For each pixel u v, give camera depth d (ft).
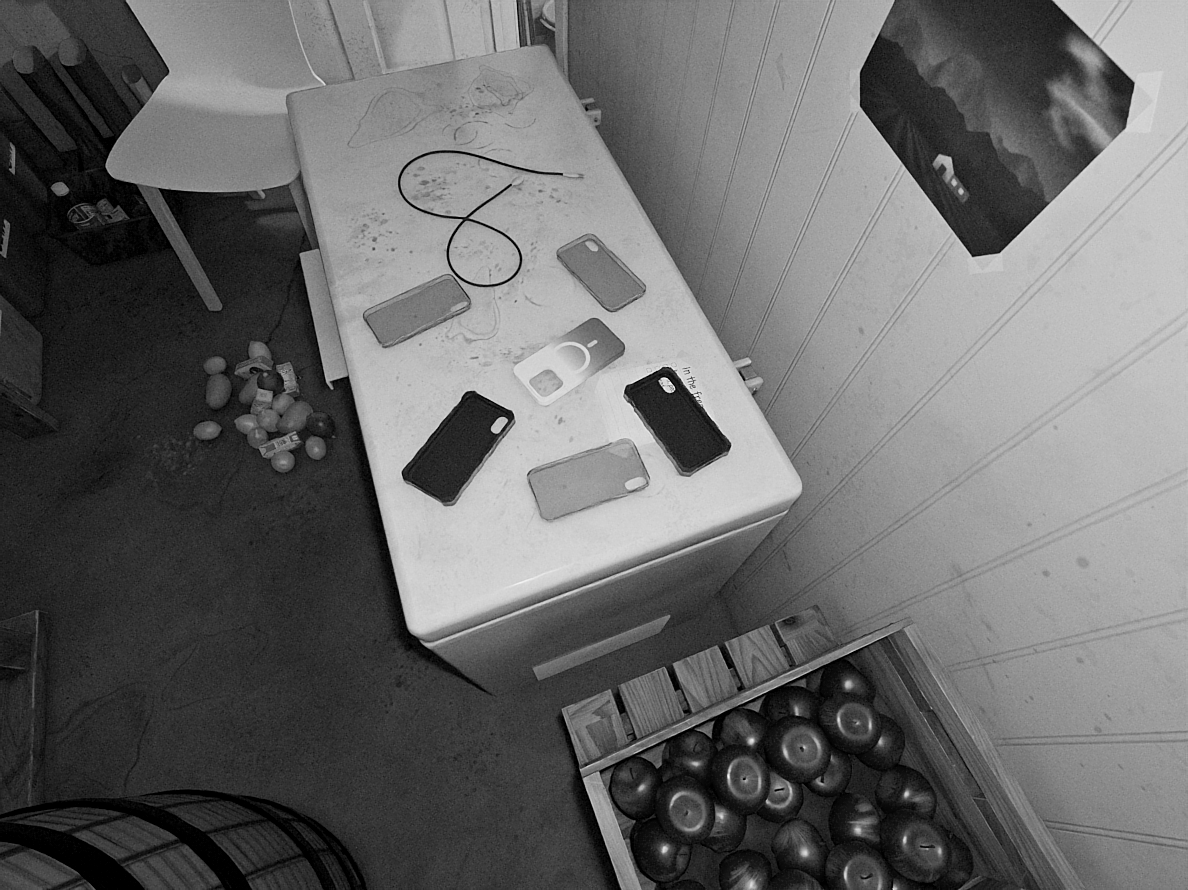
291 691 4.686
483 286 2.996
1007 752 2.334
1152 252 1.365
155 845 2.482
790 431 3.158
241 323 6.313
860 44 1.959
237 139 5.416
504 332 2.882
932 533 2.356
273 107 5.687
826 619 3.426
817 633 3.192
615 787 2.485
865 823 2.384
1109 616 1.745
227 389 5.771
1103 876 2.068
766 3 2.323
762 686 2.310
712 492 2.522
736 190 2.935
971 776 2.390
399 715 4.625
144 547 5.186
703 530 2.482
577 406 2.701
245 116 5.620
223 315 6.356
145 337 6.203
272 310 6.401
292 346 6.192
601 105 4.268
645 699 3.023
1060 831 2.195
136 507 5.352
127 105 7.301
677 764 2.509
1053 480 1.781
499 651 3.084
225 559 5.154
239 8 5.235
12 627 4.734
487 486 2.512
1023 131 1.551
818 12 2.087
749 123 2.666
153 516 5.317
